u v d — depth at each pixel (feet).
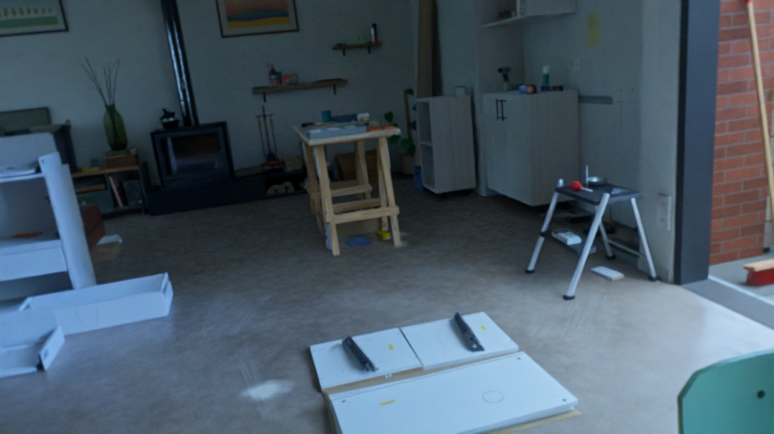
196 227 16.289
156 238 15.527
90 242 12.323
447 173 16.202
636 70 11.242
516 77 15.723
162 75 19.053
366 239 13.116
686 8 8.003
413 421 6.067
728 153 9.250
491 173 15.763
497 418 5.966
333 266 11.700
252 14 19.231
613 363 7.019
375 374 7.228
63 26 18.035
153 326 9.638
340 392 7.009
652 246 9.475
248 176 19.505
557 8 12.715
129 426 6.779
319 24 19.842
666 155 8.811
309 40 19.884
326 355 7.853
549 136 13.371
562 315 8.441
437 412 6.179
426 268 11.009
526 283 9.768
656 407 6.087
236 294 10.709
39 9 17.781
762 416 2.043
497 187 15.511
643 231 9.059
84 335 9.570
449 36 17.081
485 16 14.981
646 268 9.657
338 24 19.988
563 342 7.655
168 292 10.595
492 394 6.402
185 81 18.431
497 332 7.988
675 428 5.726
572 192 9.397
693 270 9.004
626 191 9.083
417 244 12.558
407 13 20.450
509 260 10.961
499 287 9.721
